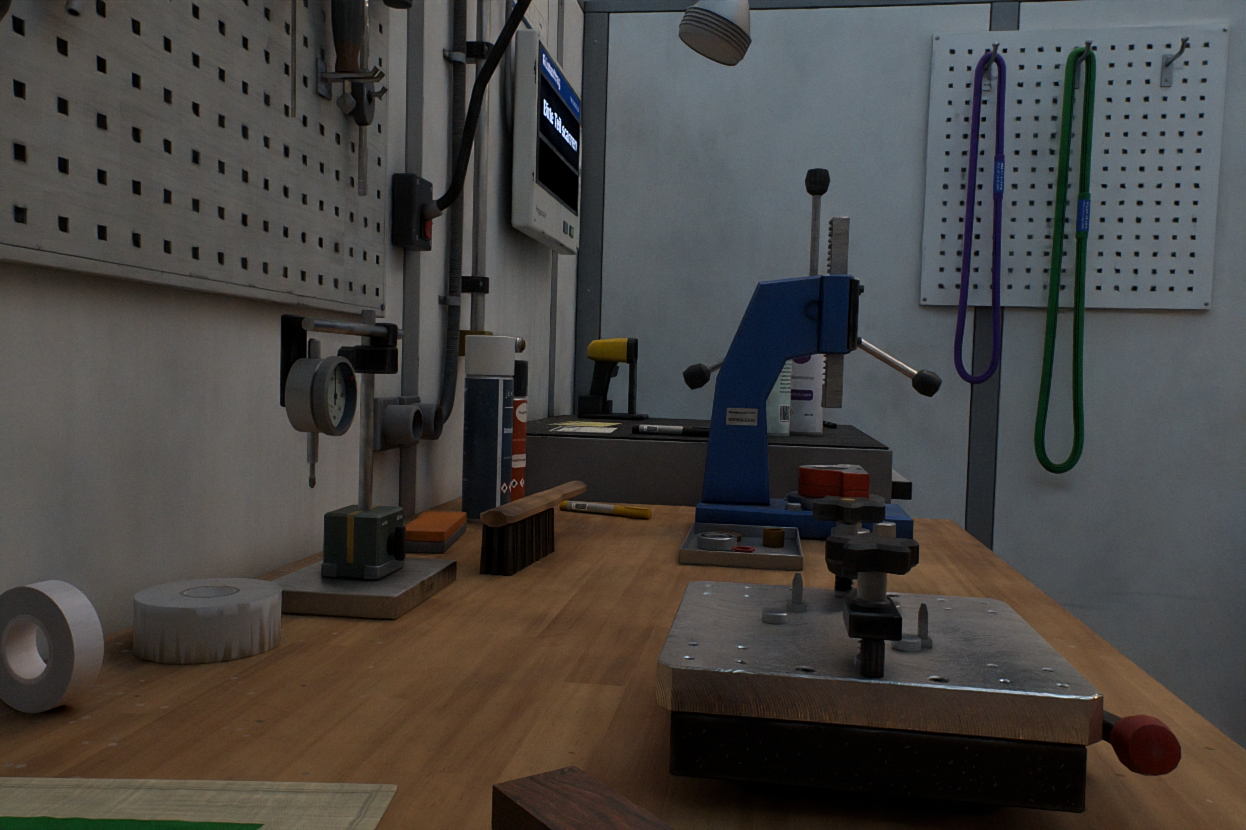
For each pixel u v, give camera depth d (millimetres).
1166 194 2289
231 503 924
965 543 1283
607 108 2473
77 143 684
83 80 688
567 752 543
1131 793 516
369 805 469
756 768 472
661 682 482
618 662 712
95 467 738
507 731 571
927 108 2369
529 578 987
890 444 2410
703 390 2467
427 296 1424
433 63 1418
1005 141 2332
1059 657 513
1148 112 2288
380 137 1195
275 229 952
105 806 462
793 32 2405
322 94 1037
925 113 2370
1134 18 2300
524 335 1991
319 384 723
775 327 1305
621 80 2466
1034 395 2360
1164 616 2339
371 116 1111
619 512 1420
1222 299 2296
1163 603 2339
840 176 2402
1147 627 2346
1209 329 2302
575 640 766
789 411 1764
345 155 1100
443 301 1476
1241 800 514
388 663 695
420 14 1359
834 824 467
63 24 669
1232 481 2308
